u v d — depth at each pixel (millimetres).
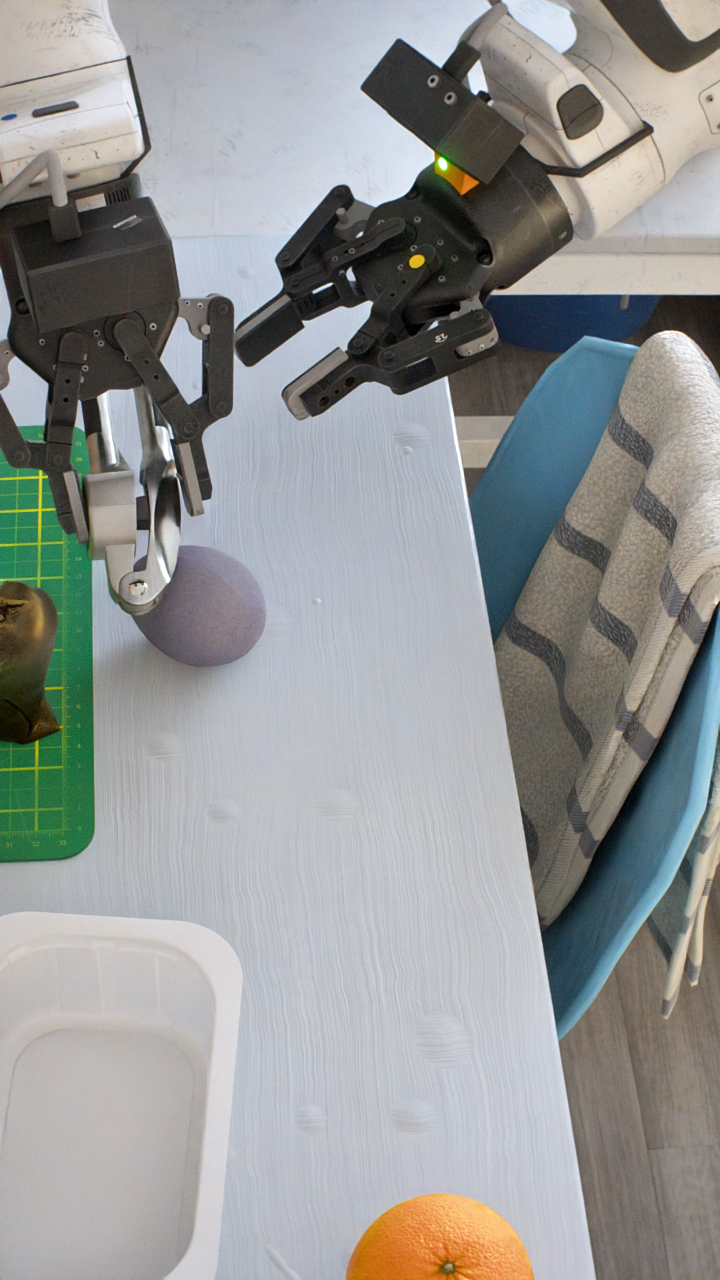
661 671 1119
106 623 1146
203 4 1583
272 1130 952
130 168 1041
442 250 1107
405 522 1201
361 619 1153
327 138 1474
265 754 1091
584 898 1230
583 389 1284
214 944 942
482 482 1390
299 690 1119
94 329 1060
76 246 965
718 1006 1872
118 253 959
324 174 1446
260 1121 955
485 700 1118
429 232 1116
